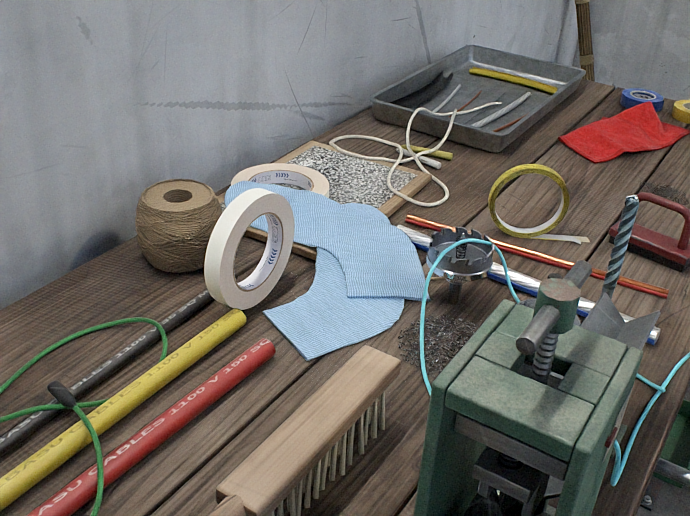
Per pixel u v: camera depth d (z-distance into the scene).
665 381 0.698
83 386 0.647
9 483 0.549
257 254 0.854
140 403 0.640
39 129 0.769
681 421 1.883
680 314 0.794
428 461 0.404
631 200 0.662
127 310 0.757
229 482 0.497
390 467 0.601
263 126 1.086
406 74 1.406
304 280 0.815
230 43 0.969
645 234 0.887
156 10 0.848
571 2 2.093
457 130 1.121
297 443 0.529
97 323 0.737
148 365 0.689
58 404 0.622
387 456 0.611
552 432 0.353
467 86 1.338
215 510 0.479
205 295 0.764
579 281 0.385
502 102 1.280
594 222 0.951
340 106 1.246
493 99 1.290
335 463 0.578
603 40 2.217
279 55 1.063
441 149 1.116
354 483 0.586
